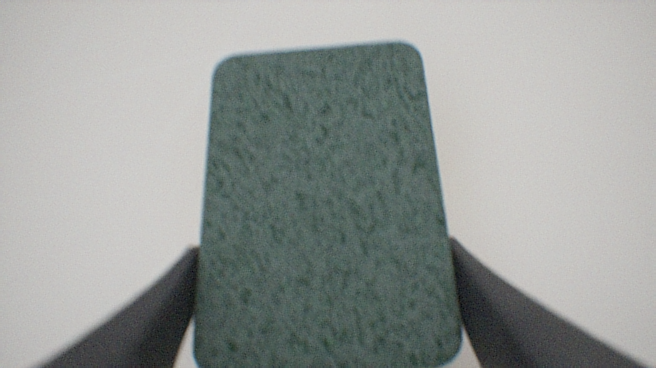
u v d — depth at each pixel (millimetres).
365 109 137
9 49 201
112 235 163
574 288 143
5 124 185
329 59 145
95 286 156
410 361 109
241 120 139
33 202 170
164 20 201
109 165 174
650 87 169
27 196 171
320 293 117
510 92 173
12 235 166
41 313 154
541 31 183
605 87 171
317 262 120
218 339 114
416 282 116
